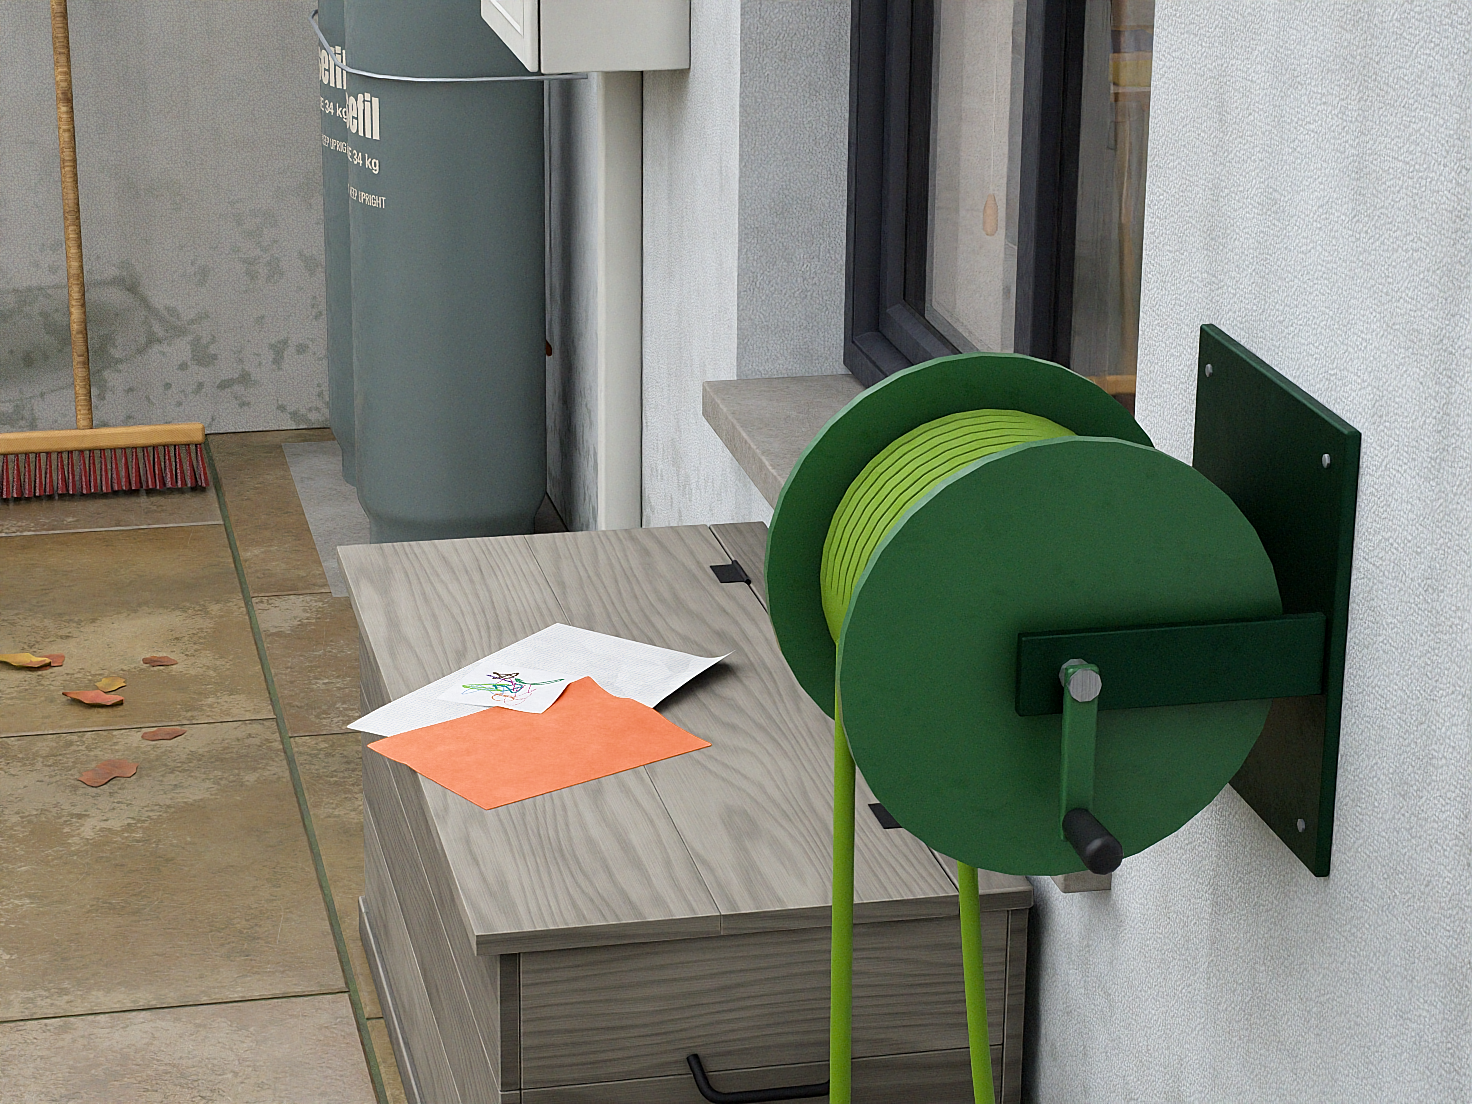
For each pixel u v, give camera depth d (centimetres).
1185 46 270.8
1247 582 246.0
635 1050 315.1
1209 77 266.0
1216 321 267.7
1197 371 269.2
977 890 275.4
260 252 613.9
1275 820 258.4
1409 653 235.0
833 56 428.4
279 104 606.3
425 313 536.7
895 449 259.3
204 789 465.9
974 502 239.3
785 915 312.5
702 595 392.6
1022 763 246.6
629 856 322.9
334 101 571.2
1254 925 267.5
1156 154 278.9
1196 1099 283.2
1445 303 225.8
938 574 240.5
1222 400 264.1
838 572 257.7
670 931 310.5
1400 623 236.2
